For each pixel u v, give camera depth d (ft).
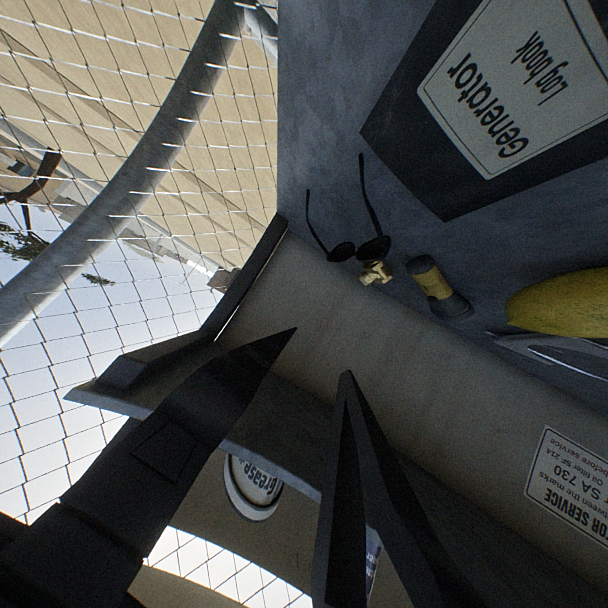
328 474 0.296
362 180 0.723
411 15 0.475
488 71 0.449
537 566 1.475
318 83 0.636
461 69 0.460
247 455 0.709
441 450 1.724
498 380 1.836
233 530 1.434
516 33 0.411
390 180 0.747
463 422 1.768
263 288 1.496
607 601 1.734
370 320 1.664
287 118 0.772
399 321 1.711
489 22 0.413
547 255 0.775
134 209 1.678
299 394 1.395
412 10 0.471
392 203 0.824
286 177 1.029
